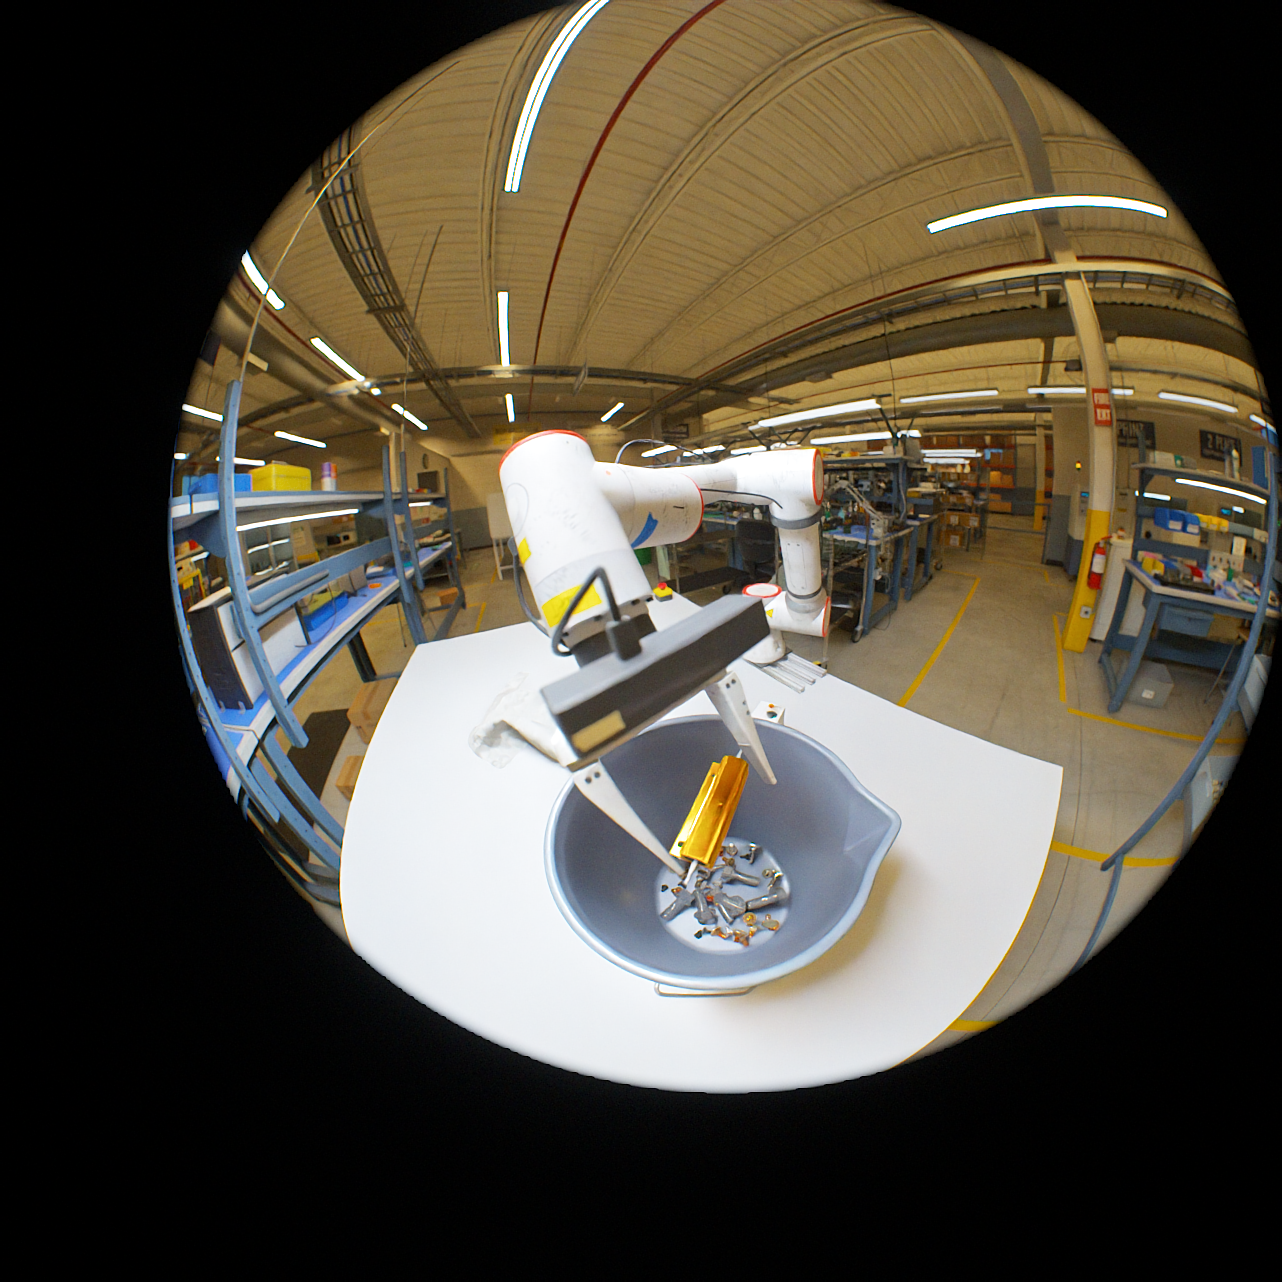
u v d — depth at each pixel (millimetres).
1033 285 1234
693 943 168
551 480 176
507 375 3525
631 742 305
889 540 2153
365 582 1123
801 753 295
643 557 4979
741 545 2670
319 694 865
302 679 311
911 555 2837
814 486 550
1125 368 1497
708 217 2307
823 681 779
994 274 1364
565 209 1805
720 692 207
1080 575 1432
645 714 111
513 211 1549
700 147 1278
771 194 1948
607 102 656
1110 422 1028
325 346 1108
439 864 172
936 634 2218
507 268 2434
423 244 1345
